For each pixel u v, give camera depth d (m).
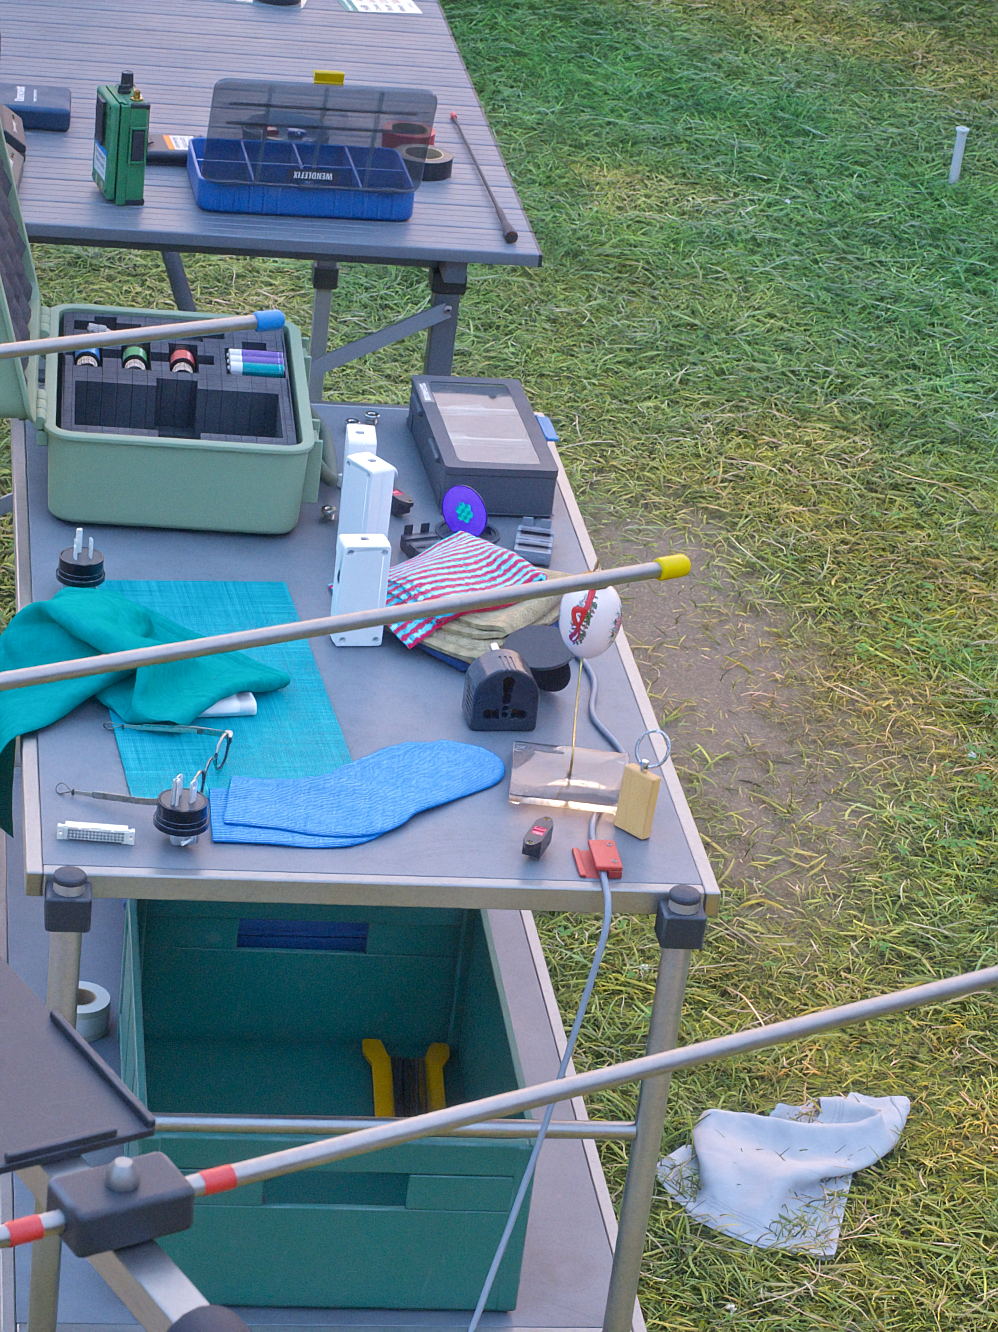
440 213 3.423
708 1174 3.256
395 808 2.585
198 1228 2.659
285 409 3.032
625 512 4.627
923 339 5.365
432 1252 2.696
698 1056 1.287
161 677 2.677
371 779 2.618
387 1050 3.038
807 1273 3.175
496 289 5.334
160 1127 2.553
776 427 4.944
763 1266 3.165
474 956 2.978
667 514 4.637
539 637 2.775
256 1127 2.564
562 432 4.873
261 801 2.569
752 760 4.057
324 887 2.495
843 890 3.809
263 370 3.110
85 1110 1.222
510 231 3.362
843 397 5.085
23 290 3.049
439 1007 3.033
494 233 3.389
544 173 5.849
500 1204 2.682
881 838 3.927
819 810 3.963
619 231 5.586
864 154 6.151
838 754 4.083
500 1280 2.716
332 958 2.996
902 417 5.066
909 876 3.856
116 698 2.677
